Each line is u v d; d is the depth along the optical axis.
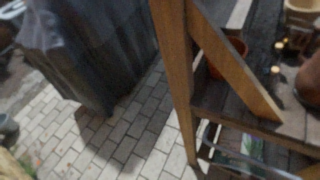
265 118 0.438
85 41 1.163
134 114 1.650
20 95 2.323
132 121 1.604
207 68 0.598
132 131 1.533
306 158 1.094
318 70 0.361
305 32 0.471
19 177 1.328
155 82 1.856
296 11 0.530
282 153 1.142
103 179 1.322
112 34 1.301
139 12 1.516
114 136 1.547
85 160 1.465
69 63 1.057
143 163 1.326
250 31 0.668
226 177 1.133
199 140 1.336
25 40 1.141
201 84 0.559
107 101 1.479
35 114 1.998
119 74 1.484
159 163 1.297
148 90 1.807
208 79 0.566
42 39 1.030
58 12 0.990
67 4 0.987
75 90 1.254
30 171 1.527
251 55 0.587
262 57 0.570
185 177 1.192
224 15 0.350
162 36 0.365
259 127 0.432
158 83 1.837
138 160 1.351
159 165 1.287
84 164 1.443
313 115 0.415
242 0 0.370
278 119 0.415
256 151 0.896
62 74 1.122
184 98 0.529
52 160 1.544
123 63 1.461
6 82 2.627
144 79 1.928
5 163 1.411
